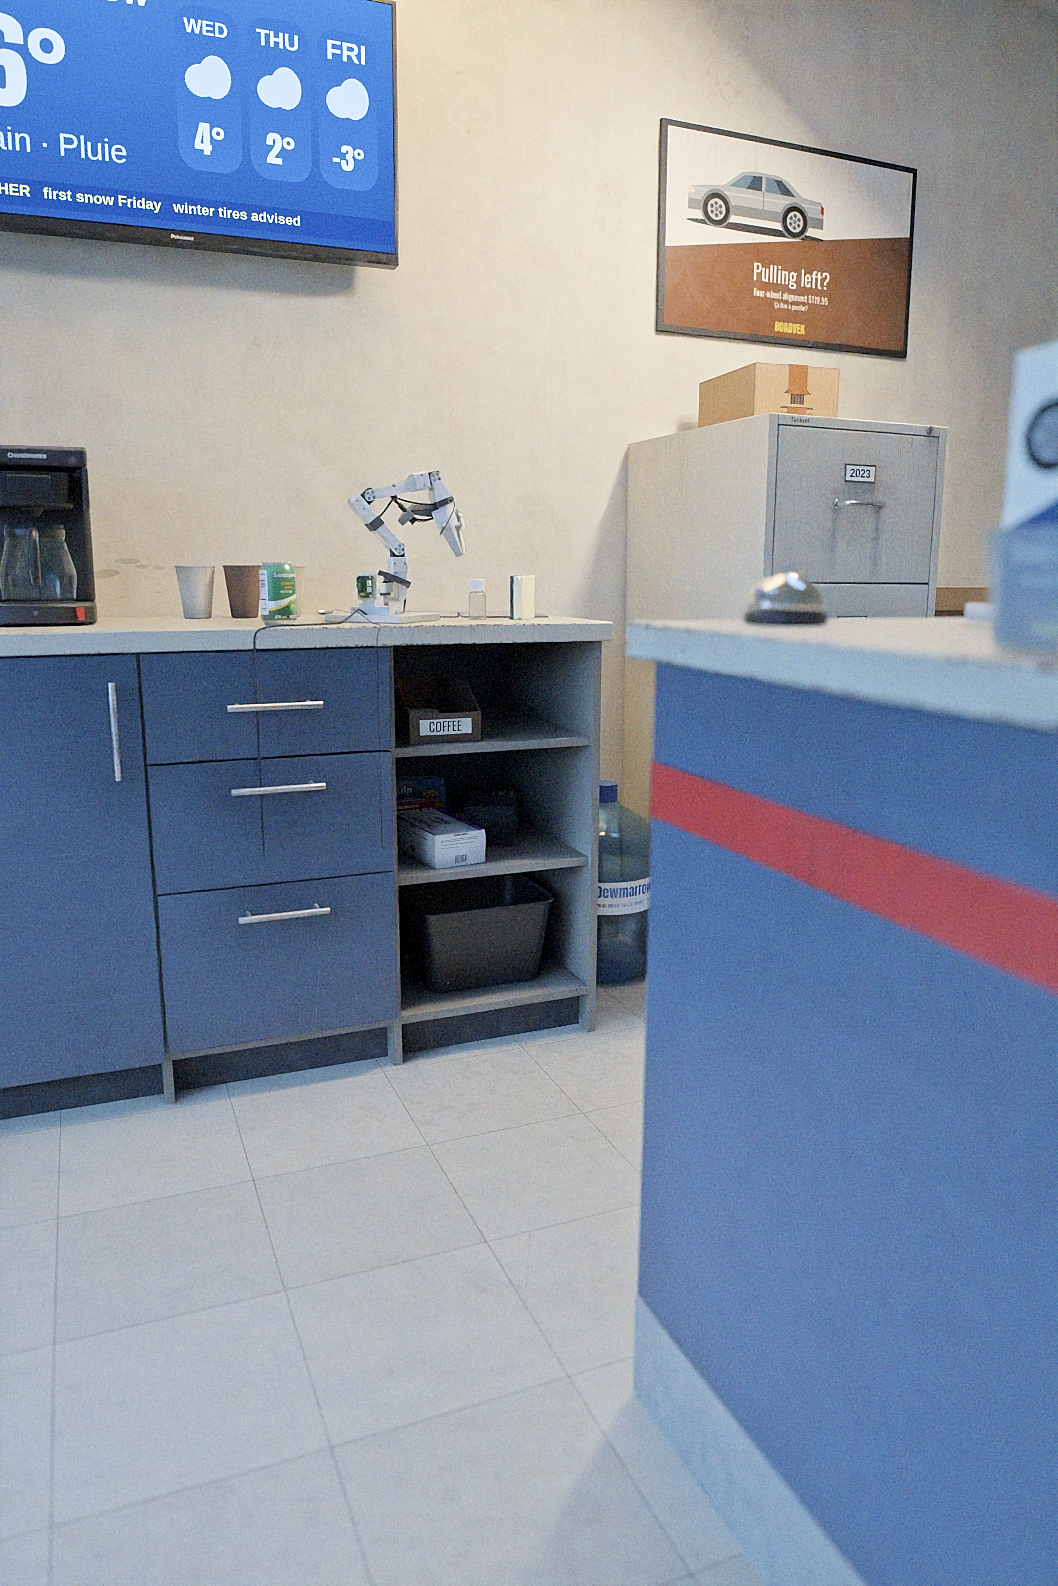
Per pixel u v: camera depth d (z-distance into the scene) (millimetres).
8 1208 1683
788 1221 981
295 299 2341
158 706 1866
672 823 1127
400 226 2397
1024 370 723
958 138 2924
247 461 2367
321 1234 1631
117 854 1886
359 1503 1150
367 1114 1998
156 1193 1733
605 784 2628
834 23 2714
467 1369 1353
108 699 1832
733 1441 1098
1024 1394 726
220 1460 1204
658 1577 1063
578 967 2385
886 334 2934
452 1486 1174
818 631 965
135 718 1855
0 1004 1855
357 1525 1122
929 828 778
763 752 966
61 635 1774
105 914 1897
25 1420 1255
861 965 860
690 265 2672
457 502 2570
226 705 1911
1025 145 3016
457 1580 1059
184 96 2096
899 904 811
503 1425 1262
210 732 1909
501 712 2612
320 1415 1274
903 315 2945
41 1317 1435
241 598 2229
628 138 2562
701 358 2747
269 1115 1990
